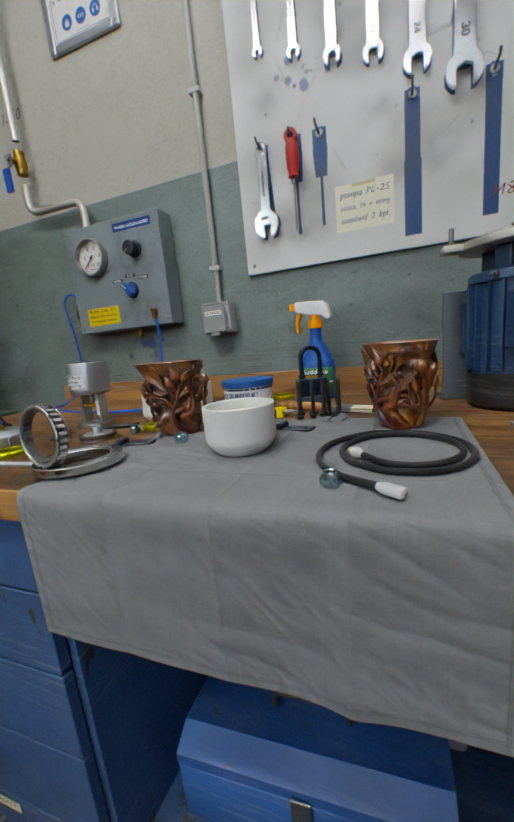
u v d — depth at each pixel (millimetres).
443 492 307
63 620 428
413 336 871
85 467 435
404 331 875
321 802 565
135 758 628
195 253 1014
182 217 1003
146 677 657
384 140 792
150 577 362
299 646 319
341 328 924
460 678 274
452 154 756
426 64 722
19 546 478
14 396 1397
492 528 247
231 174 932
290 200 885
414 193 794
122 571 375
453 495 300
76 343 1201
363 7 752
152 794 667
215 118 915
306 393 764
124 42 950
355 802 553
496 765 703
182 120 944
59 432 417
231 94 877
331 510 292
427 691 286
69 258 1090
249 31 834
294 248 907
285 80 831
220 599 336
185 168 969
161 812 680
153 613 372
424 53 719
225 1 837
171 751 723
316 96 817
